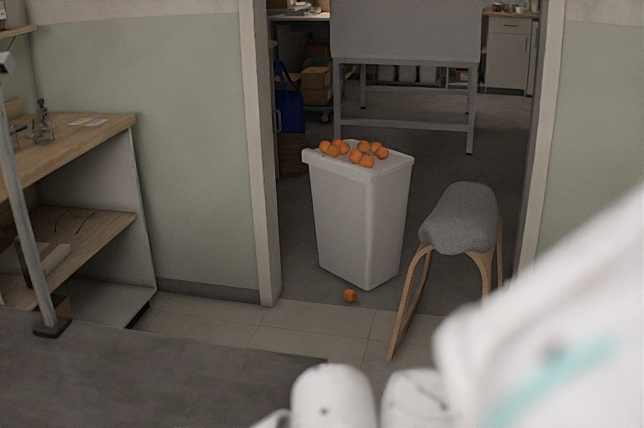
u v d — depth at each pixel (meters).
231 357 0.978
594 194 1.866
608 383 0.116
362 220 2.325
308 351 2.117
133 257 2.297
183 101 2.093
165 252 2.417
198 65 2.017
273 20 5.074
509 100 5.563
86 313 2.170
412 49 3.828
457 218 1.799
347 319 2.298
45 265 1.768
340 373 0.504
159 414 0.848
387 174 2.265
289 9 4.443
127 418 0.838
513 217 3.112
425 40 3.779
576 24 1.651
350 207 2.353
